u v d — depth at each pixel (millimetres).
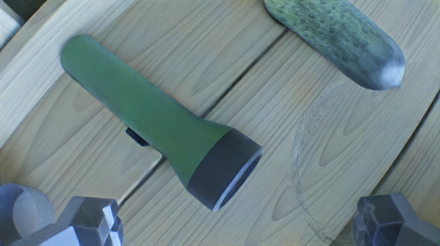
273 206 269
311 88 288
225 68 298
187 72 300
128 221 275
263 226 266
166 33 310
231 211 271
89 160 289
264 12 308
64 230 86
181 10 315
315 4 253
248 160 224
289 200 269
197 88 296
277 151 279
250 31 304
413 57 287
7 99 265
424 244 75
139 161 286
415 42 291
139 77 265
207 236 268
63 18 259
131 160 287
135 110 251
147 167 284
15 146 299
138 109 250
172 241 269
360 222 99
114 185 283
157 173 283
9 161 296
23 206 283
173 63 303
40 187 287
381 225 83
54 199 284
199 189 230
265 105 288
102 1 284
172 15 314
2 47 255
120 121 295
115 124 295
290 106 286
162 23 313
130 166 286
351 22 246
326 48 263
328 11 250
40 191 287
